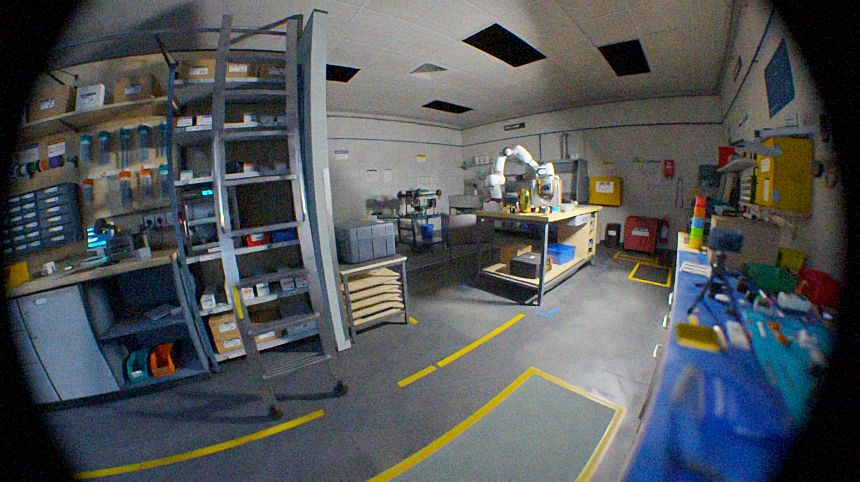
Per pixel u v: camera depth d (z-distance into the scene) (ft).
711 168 7.935
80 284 2.435
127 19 2.905
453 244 12.508
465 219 12.315
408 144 20.126
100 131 3.107
